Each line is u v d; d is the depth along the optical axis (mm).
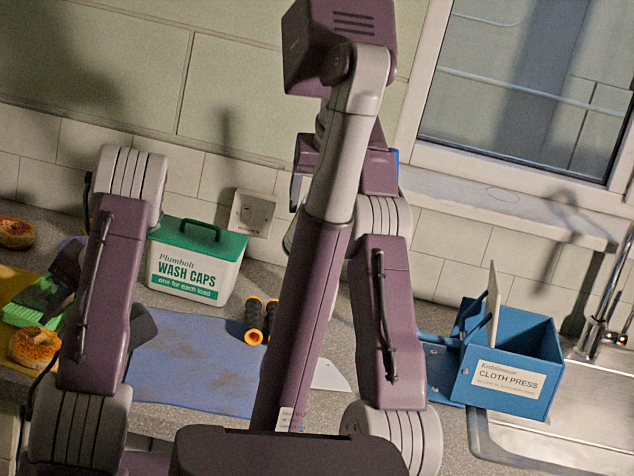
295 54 936
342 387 1766
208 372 1718
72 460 1115
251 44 1971
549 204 2140
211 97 2016
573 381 2059
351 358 1867
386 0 950
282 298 987
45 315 1590
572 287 2107
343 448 1002
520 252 2085
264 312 1948
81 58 2006
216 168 2066
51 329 1702
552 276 2100
